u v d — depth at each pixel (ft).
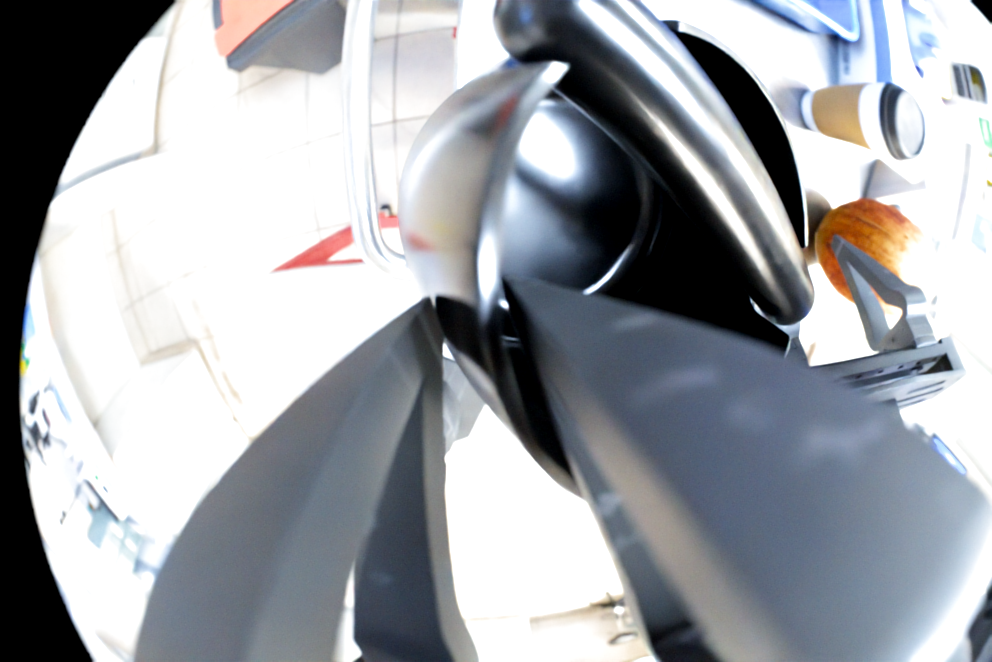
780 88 0.554
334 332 1.353
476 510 6.027
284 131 1.863
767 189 0.220
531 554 7.641
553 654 10.783
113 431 1.117
